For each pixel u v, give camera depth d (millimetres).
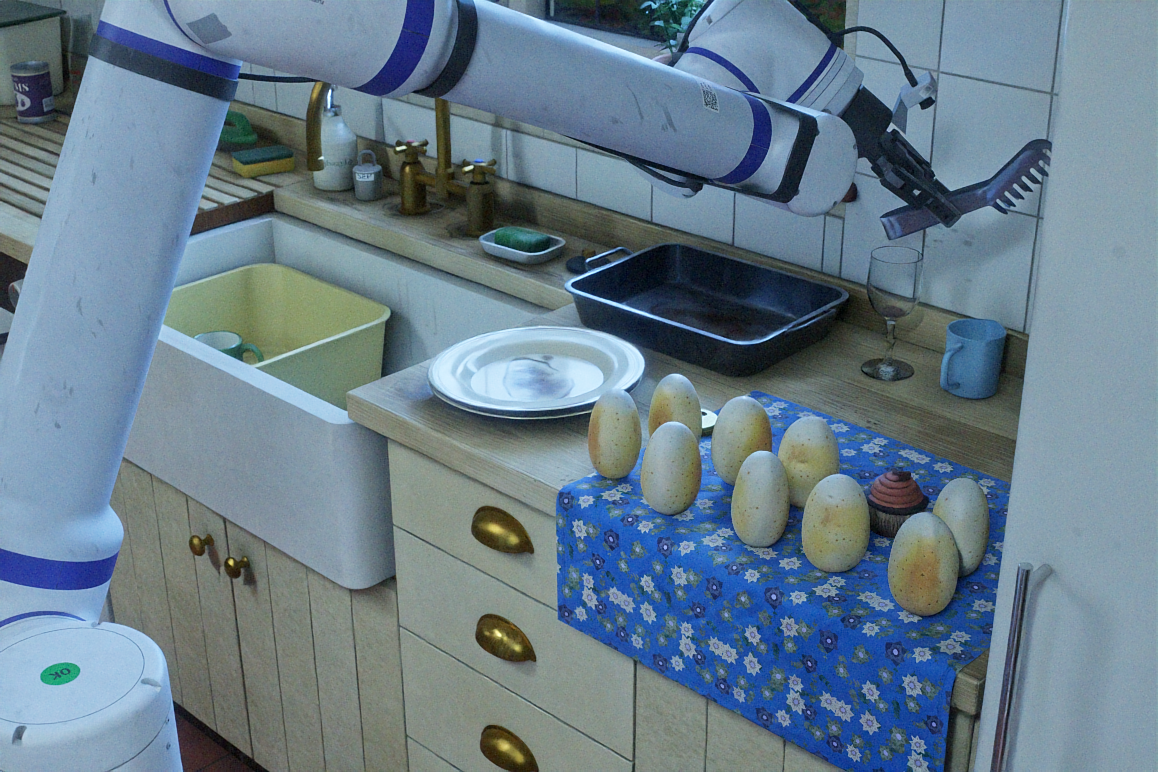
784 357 2019
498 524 1849
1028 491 1242
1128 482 1176
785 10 1622
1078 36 1094
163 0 1190
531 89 1290
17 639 1228
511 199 2538
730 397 1930
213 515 2372
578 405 1826
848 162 1516
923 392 1938
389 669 2153
